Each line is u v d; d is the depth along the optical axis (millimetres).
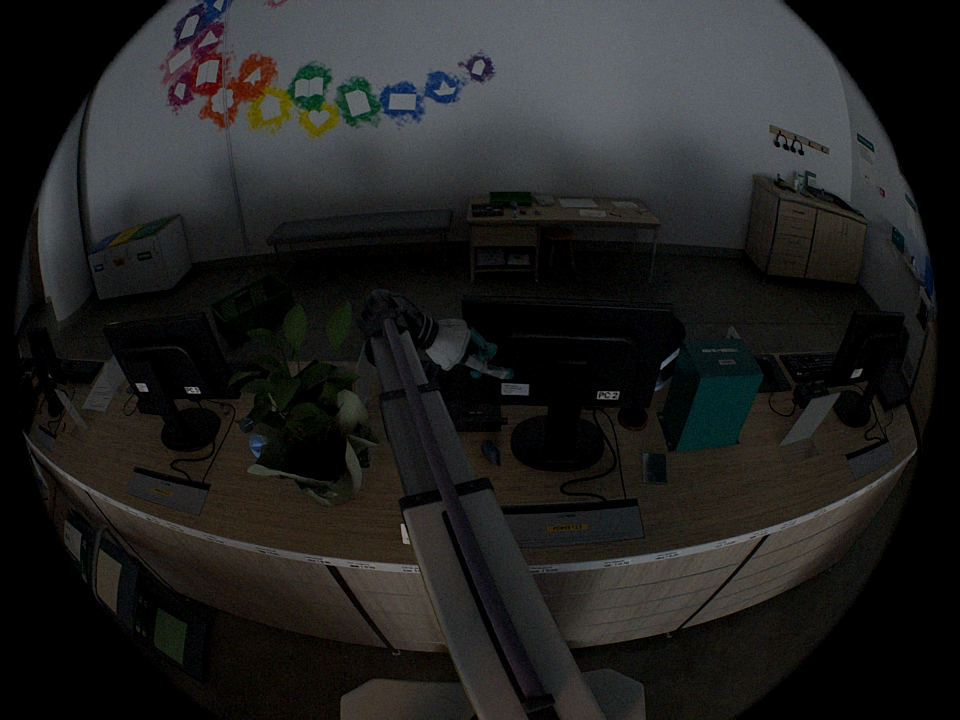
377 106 3492
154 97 3105
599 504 1035
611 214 3566
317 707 1183
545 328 988
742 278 3849
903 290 2637
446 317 3411
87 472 995
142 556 1247
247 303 3541
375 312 786
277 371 931
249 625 1491
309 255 4319
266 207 4013
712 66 3053
